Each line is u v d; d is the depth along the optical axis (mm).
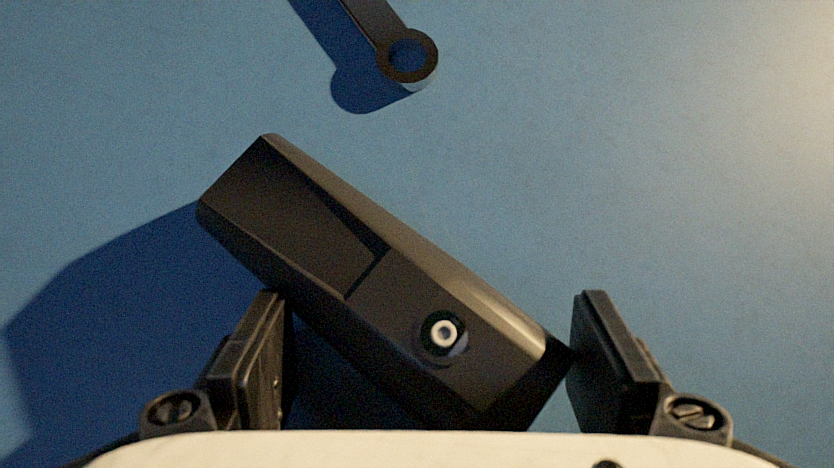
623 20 193
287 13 191
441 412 128
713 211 175
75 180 173
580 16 193
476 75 186
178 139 178
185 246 169
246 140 178
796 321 166
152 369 159
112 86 182
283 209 145
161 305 164
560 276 168
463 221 172
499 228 172
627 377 109
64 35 187
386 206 173
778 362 163
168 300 164
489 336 129
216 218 147
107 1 191
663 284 168
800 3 196
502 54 188
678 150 180
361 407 157
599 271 169
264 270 144
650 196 176
